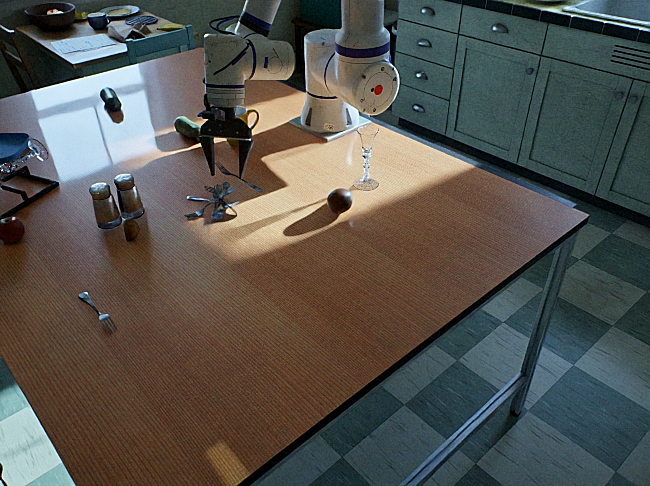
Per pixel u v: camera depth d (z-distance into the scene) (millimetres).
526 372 1840
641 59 2469
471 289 1251
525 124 3021
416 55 3375
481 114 3209
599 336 2258
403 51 3437
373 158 1742
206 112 1404
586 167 2868
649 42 2399
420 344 1128
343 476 1800
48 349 1136
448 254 1352
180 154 1787
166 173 1692
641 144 2622
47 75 3331
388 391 2060
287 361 1095
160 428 982
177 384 1057
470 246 1376
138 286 1282
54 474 1833
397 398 2035
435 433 1918
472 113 3252
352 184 1621
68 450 953
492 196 1553
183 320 1192
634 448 1866
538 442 1886
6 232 1393
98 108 2084
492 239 1397
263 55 1444
